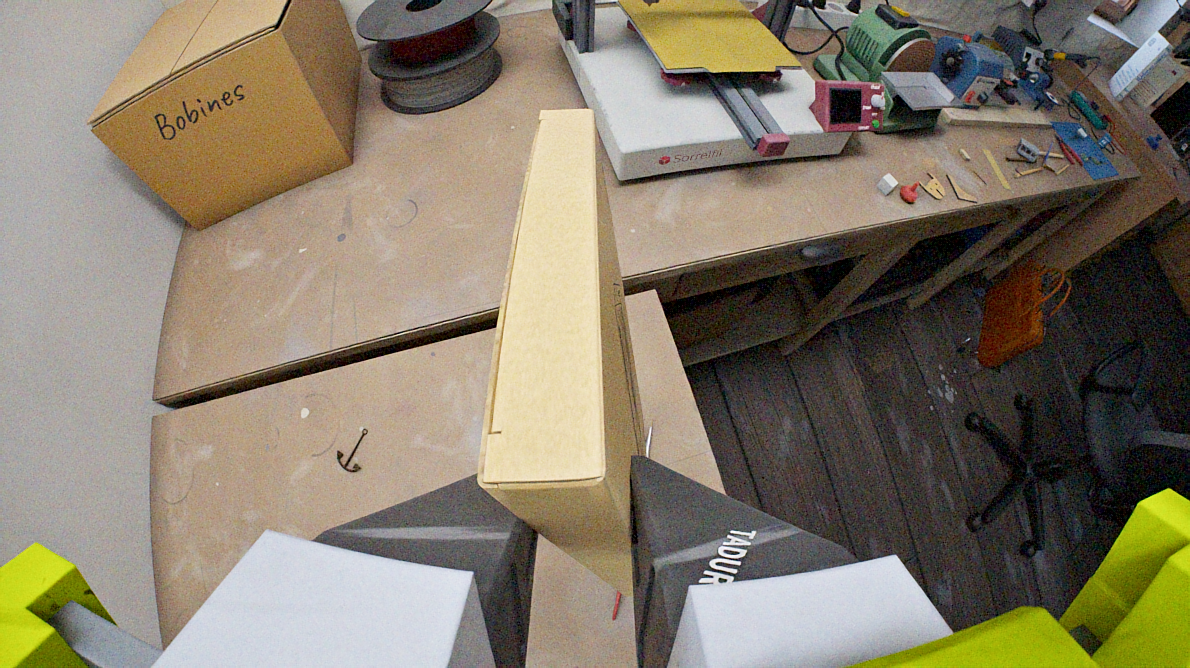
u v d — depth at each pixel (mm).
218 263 433
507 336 61
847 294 906
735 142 465
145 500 299
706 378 1238
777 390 1231
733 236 473
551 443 50
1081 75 884
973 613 921
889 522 1065
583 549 80
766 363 1264
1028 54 741
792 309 1151
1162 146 774
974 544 1019
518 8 664
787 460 1146
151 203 387
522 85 569
